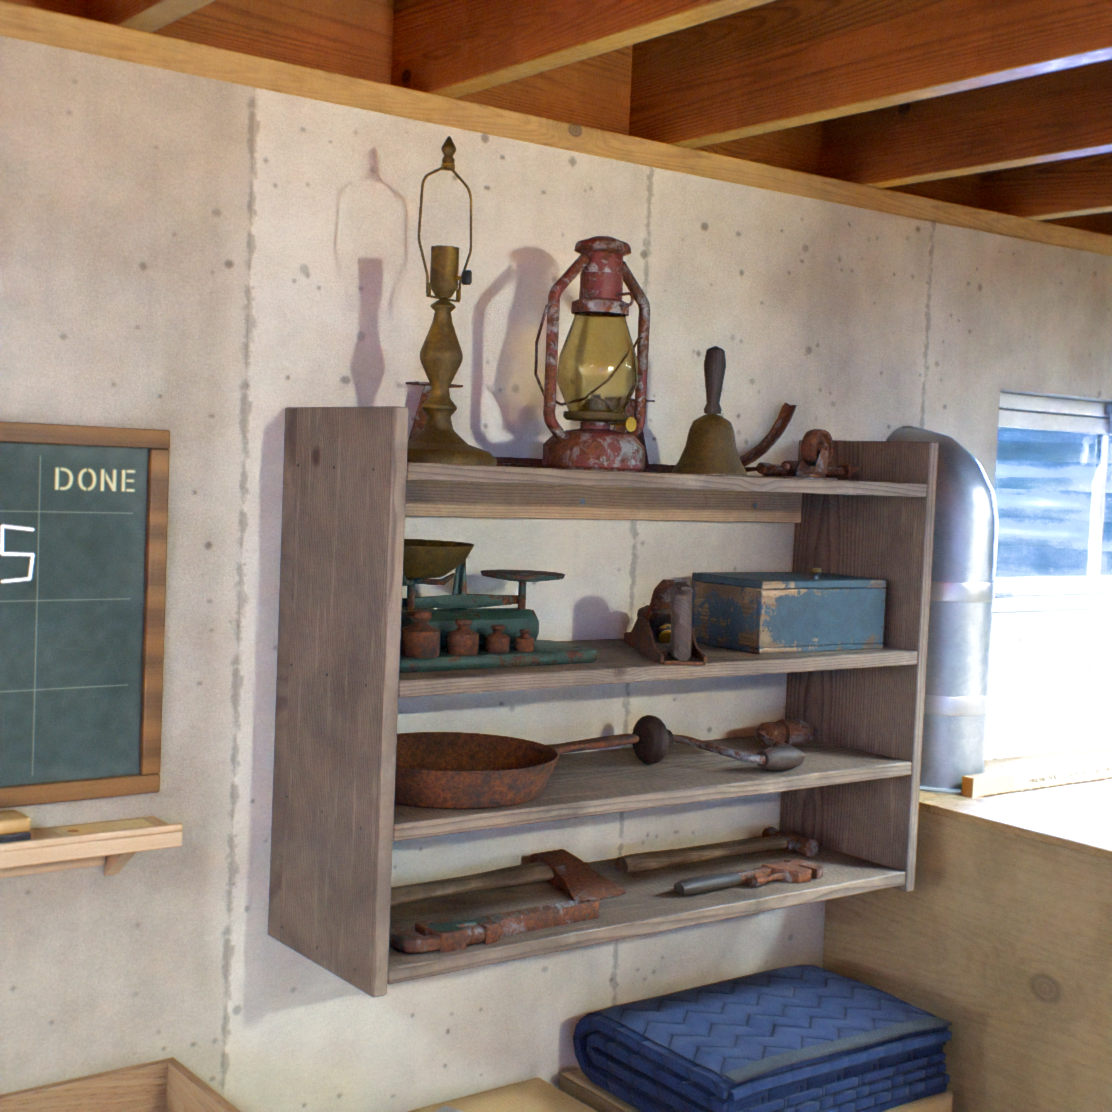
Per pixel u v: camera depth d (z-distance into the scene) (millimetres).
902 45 1874
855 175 2474
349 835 1741
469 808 1789
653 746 2089
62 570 1717
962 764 2439
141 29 1736
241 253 1825
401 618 1841
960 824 2287
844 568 2324
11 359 1674
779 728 2255
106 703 1758
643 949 2282
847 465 2233
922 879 2344
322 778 1793
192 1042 1858
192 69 1778
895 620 2245
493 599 1935
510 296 2059
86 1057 1780
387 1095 2030
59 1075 1763
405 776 1775
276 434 1868
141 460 1762
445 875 2061
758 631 2089
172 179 1768
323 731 1791
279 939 1879
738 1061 1967
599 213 2139
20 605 1692
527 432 2091
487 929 1806
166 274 1772
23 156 1668
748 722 2380
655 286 2208
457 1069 2095
